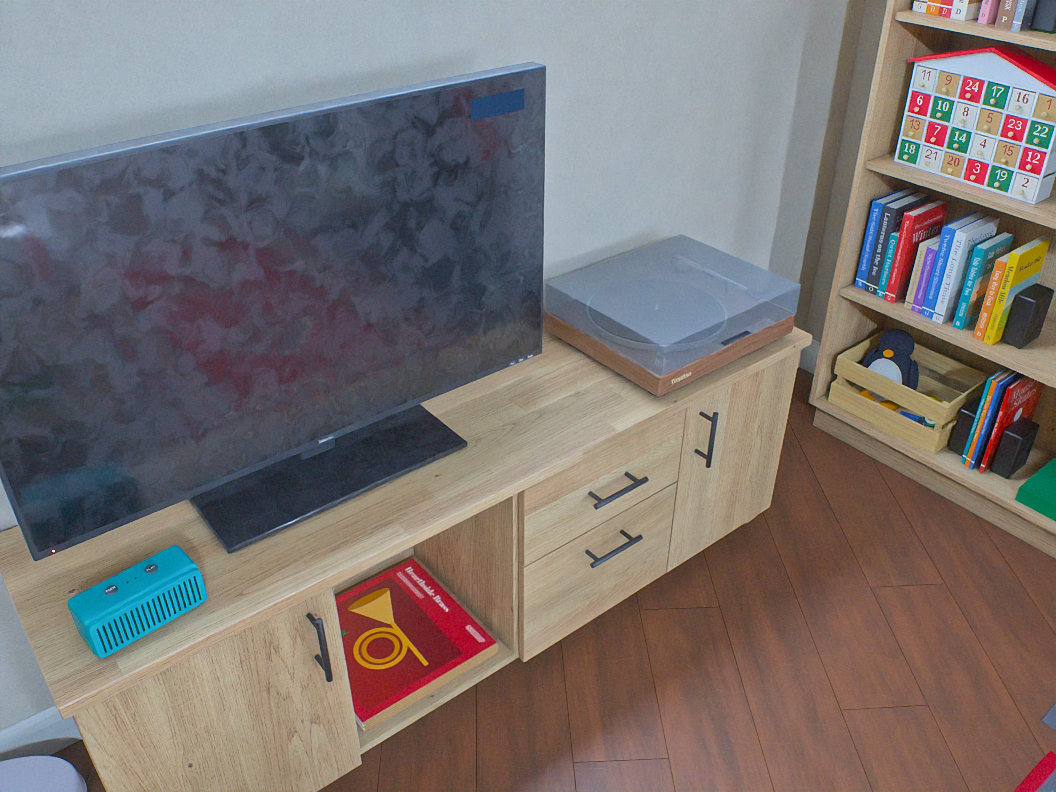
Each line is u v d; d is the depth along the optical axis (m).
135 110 1.325
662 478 1.879
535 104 1.516
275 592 1.336
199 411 1.364
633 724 1.786
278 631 1.369
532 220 1.627
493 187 1.537
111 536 1.435
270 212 1.297
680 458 1.892
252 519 1.453
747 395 1.953
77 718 1.199
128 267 1.199
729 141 2.231
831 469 2.478
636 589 2.014
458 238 1.538
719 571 2.147
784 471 2.470
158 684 1.264
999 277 2.053
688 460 1.914
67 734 1.718
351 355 1.502
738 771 1.695
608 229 2.091
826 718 1.795
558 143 1.881
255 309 1.350
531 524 1.659
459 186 1.491
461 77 1.426
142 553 1.403
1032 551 2.198
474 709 1.816
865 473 2.462
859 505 2.349
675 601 2.066
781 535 2.253
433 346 1.608
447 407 1.749
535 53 1.743
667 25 1.929
